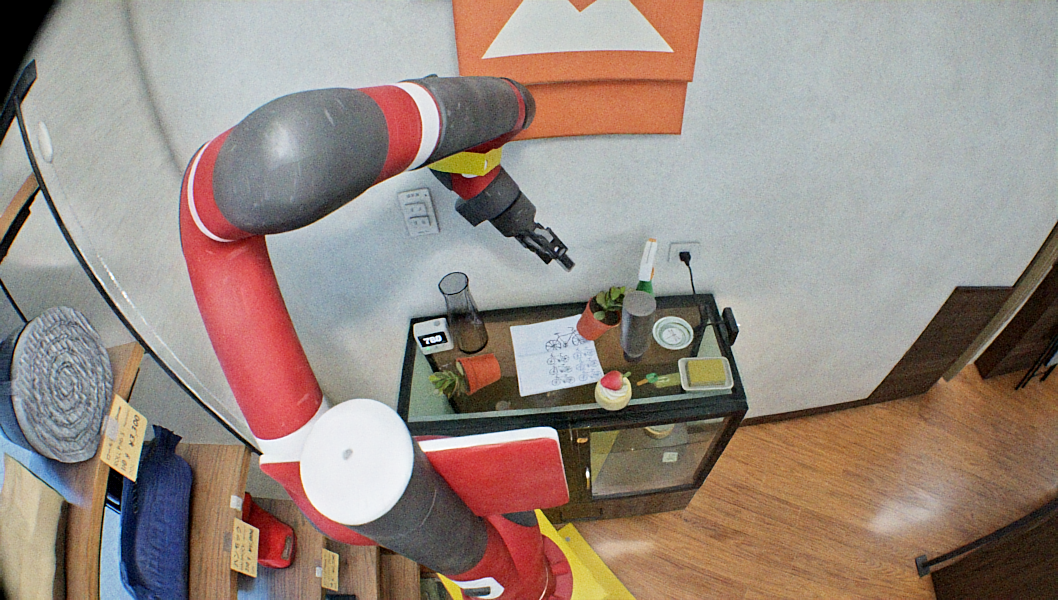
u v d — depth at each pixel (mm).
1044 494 1711
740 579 1582
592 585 727
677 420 996
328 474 217
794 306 1317
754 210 992
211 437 706
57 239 209
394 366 1281
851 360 1662
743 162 878
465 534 340
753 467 1871
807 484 1825
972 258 1219
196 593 301
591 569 1583
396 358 1250
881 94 734
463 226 916
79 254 142
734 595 1543
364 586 746
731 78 713
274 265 866
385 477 221
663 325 1105
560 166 838
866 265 1197
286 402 365
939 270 1255
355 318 1081
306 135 209
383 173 303
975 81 668
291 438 376
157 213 508
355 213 821
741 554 1644
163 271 553
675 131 770
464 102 371
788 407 1921
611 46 588
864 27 605
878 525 1700
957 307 1447
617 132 761
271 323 345
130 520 237
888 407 2067
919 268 1235
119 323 414
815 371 1684
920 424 2010
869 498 1779
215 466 412
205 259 266
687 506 1763
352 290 998
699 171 889
